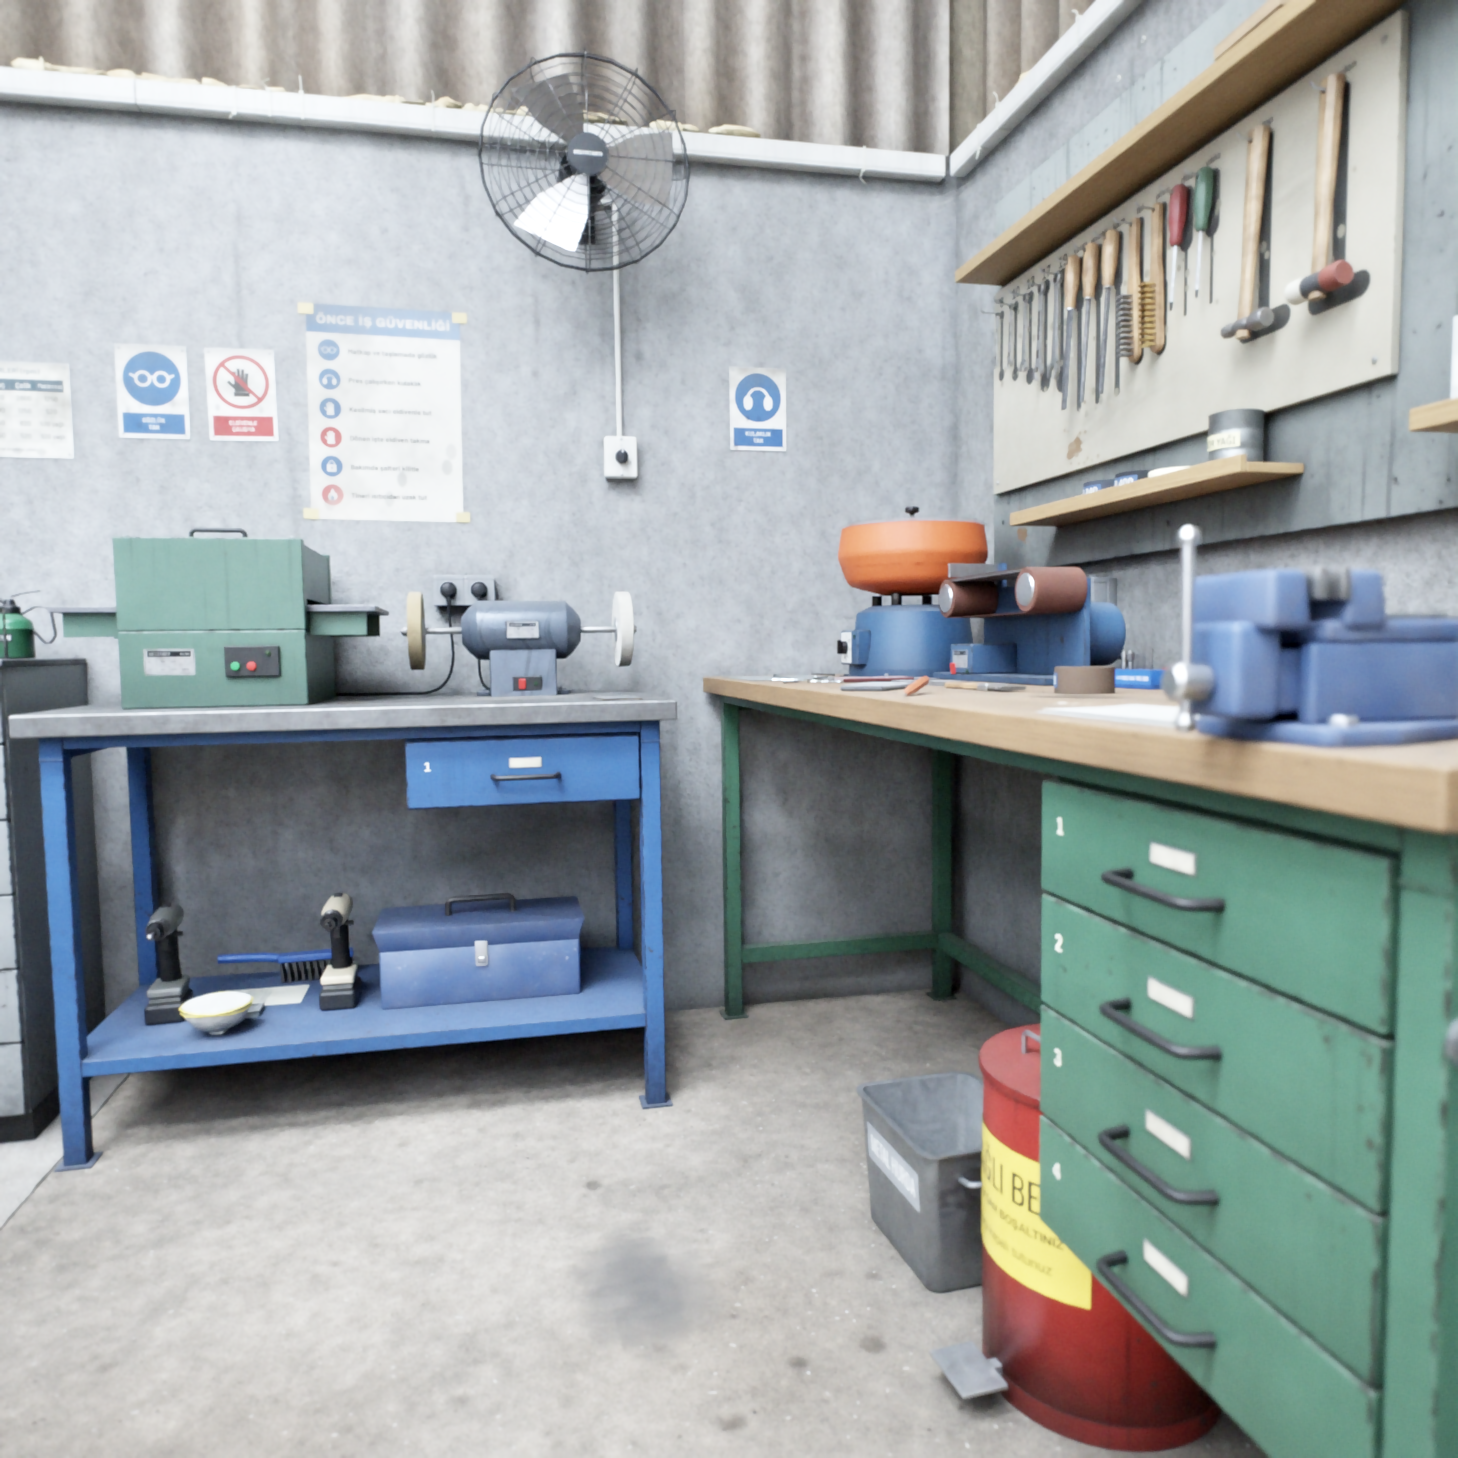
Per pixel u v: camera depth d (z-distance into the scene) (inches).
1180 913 36.48
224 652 82.29
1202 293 71.38
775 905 113.05
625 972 98.73
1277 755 29.80
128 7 97.23
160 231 96.14
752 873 112.26
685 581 108.63
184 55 97.18
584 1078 94.23
